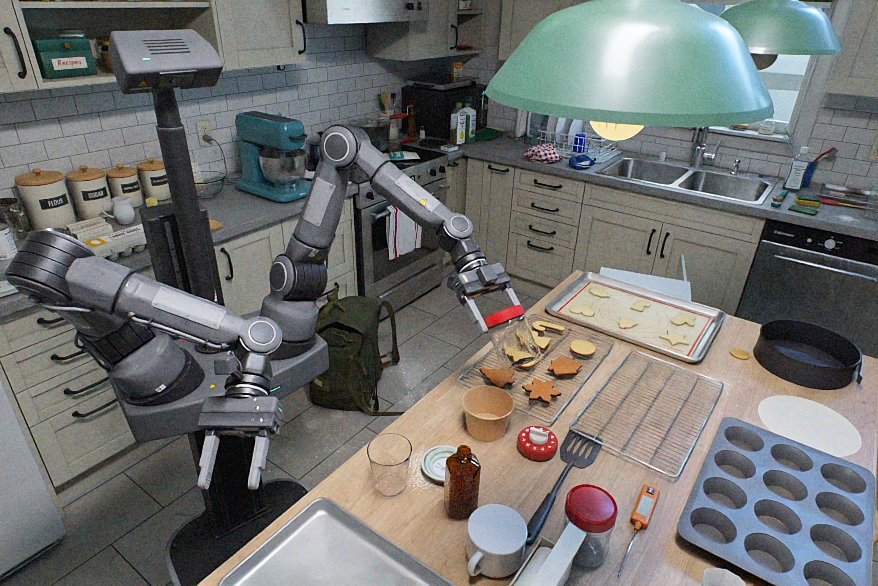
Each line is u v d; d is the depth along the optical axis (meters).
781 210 2.603
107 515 2.116
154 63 1.003
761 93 0.476
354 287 3.068
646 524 1.025
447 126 3.610
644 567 0.965
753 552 0.995
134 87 1.015
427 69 3.938
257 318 0.909
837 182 2.936
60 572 1.910
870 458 1.209
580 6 0.506
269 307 1.330
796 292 2.699
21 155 2.148
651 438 1.245
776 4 1.045
